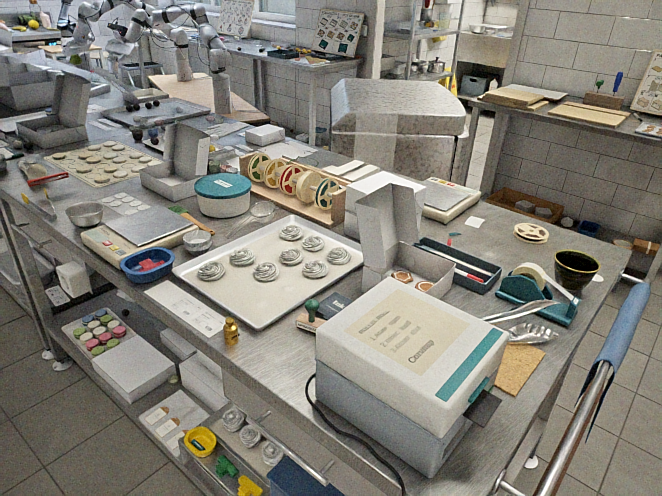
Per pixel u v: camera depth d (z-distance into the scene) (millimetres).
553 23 2816
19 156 1682
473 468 711
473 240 1308
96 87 2438
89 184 1510
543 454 1774
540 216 3065
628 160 2832
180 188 1426
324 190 1334
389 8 4416
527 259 1234
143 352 1730
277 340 932
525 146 3190
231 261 1162
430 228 1357
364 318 753
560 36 2817
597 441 1834
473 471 707
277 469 1131
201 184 1362
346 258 1166
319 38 3827
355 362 694
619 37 2635
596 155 2932
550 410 1581
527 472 1708
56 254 1440
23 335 2199
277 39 4247
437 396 622
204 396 1584
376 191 1051
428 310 778
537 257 1244
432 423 636
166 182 1549
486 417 684
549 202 3142
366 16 3592
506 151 3286
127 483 1609
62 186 1492
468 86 5850
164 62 5483
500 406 815
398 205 1104
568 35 2789
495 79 5603
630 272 2890
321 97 4170
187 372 1598
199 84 3222
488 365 699
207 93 3022
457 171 2261
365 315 760
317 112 4265
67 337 1857
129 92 2255
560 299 1089
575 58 2810
